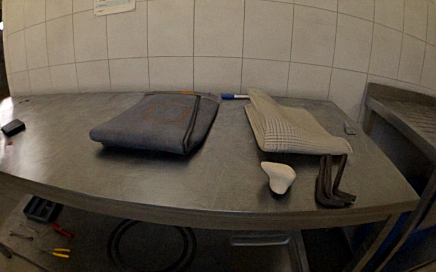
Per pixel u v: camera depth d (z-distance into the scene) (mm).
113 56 941
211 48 913
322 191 405
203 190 433
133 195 408
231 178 468
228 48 909
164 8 843
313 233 1301
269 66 931
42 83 1008
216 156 540
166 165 501
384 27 788
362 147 586
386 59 855
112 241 969
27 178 408
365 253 488
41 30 872
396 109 798
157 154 540
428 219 522
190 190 431
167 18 862
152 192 420
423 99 897
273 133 571
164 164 505
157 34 894
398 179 442
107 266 834
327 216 386
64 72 979
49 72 979
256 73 949
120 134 521
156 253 942
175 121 622
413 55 819
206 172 484
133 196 406
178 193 422
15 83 1010
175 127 584
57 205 1100
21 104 885
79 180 430
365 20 790
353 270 526
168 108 702
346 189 427
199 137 572
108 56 941
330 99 973
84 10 839
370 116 930
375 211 381
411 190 399
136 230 1055
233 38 889
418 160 1088
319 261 1101
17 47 907
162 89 1003
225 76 963
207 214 392
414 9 708
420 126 639
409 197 379
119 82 996
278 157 541
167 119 630
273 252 961
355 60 880
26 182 410
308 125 693
